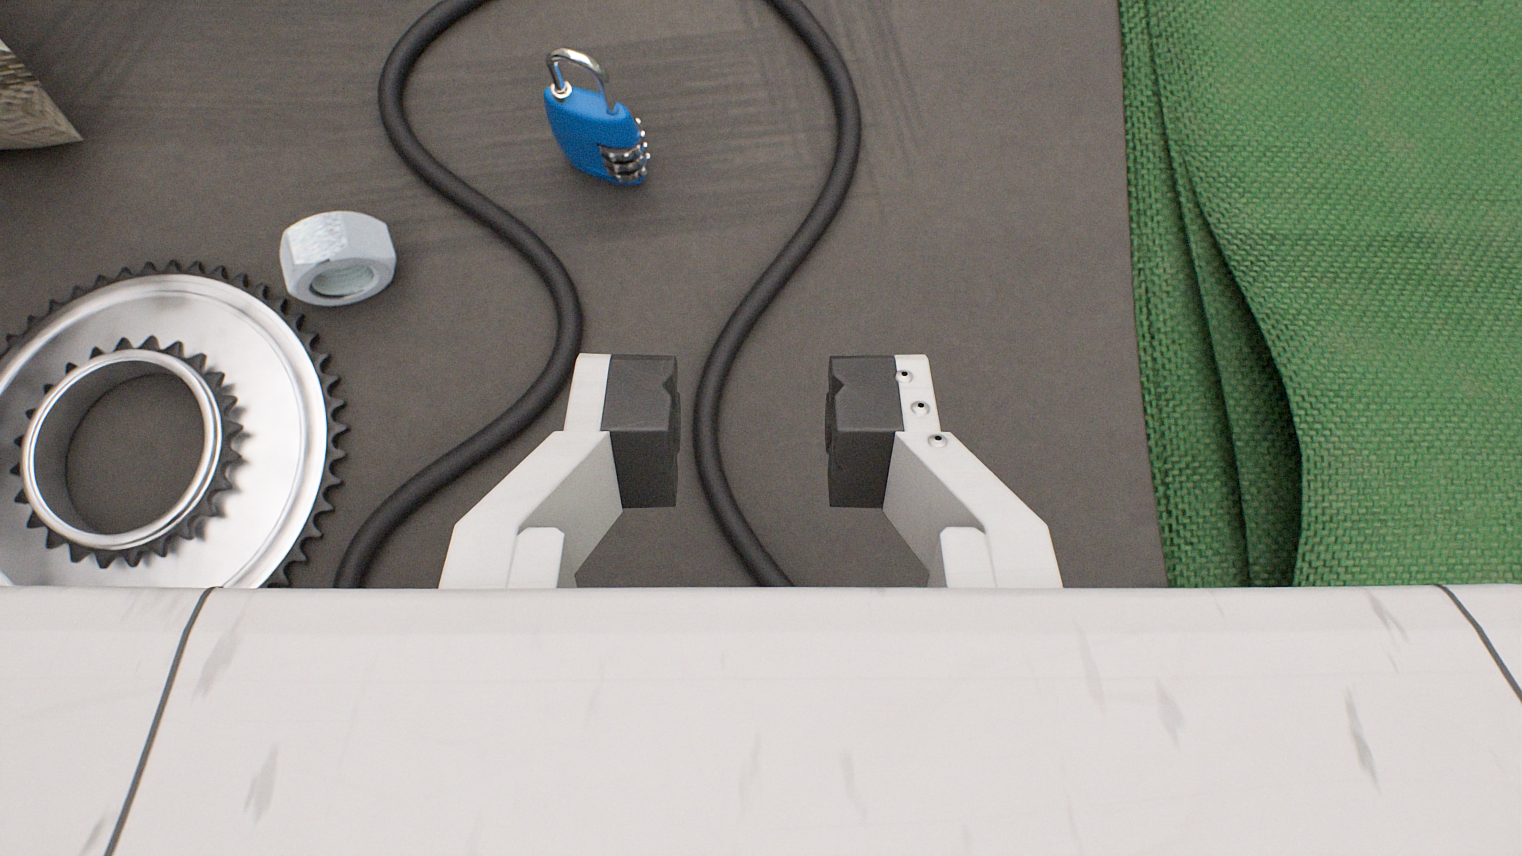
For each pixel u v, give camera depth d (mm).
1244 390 294
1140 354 310
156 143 326
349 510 295
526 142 327
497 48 336
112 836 86
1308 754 93
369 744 92
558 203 321
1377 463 262
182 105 329
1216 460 300
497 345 309
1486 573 261
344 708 95
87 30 336
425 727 94
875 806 89
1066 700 96
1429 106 330
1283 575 283
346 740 93
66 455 298
